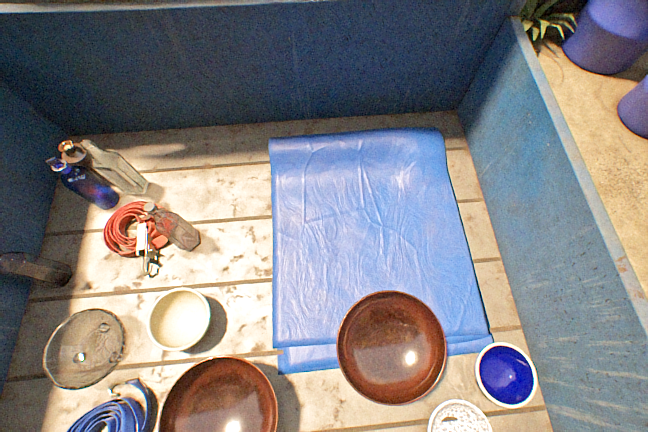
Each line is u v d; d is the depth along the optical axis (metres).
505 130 0.894
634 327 0.570
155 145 1.102
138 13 0.752
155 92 0.969
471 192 1.053
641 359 0.564
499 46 0.888
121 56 0.849
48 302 0.903
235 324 0.889
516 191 0.868
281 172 1.051
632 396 0.587
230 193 1.038
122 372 0.840
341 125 1.144
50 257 0.951
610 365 0.624
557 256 0.737
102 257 0.953
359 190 1.044
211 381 0.790
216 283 0.929
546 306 0.787
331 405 0.819
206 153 1.093
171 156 1.087
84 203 1.018
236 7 0.759
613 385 0.622
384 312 0.842
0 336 0.822
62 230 0.983
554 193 0.730
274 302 0.910
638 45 2.035
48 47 0.810
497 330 0.891
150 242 0.941
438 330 0.789
